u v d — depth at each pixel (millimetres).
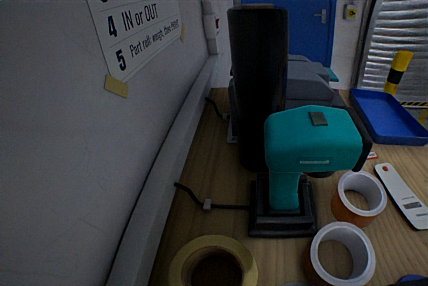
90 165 189
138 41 267
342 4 1476
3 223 98
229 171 415
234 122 460
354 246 239
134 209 262
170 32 377
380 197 267
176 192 388
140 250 215
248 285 207
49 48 126
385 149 395
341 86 2068
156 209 261
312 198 325
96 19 173
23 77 109
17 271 105
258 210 295
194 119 432
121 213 239
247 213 338
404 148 386
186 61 488
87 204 179
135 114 279
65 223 145
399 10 1375
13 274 103
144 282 205
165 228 330
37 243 117
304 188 321
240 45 248
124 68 242
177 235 319
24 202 110
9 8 99
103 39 192
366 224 262
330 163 198
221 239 261
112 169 227
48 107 132
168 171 311
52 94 135
